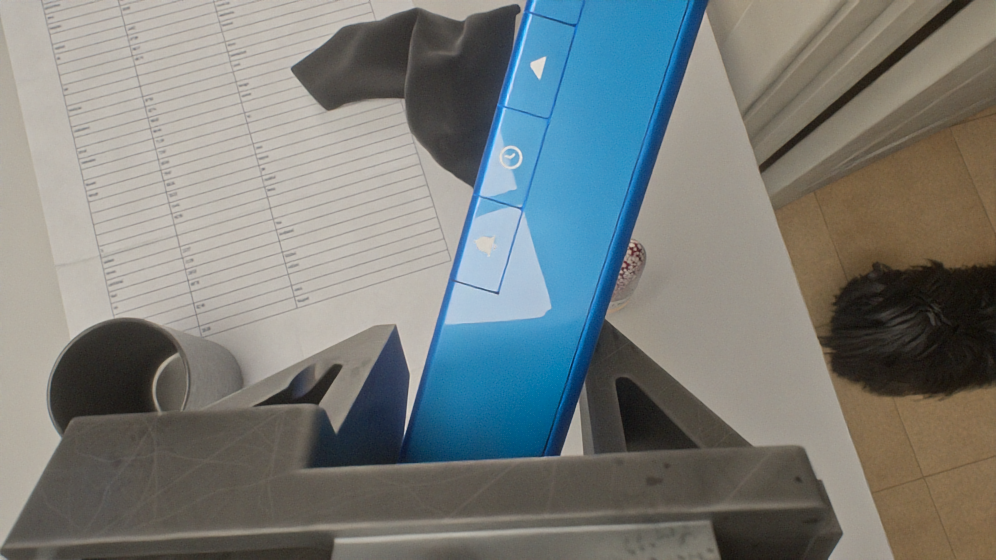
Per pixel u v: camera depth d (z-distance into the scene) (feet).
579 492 0.230
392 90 1.658
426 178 1.651
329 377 0.360
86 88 1.677
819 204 4.140
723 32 2.242
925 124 3.300
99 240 1.607
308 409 0.264
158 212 1.623
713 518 0.227
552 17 0.318
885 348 2.980
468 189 1.648
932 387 3.398
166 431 0.261
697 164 1.672
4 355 1.555
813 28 1.692
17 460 1.514
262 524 0.230
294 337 1.574
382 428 0.363
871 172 4.183
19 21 1.705
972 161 4.208
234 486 0.242
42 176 1.633
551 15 0.318
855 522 1.523
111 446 0.258
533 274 0.339
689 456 0.237
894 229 4.118
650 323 1.597
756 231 1.643
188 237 1.613
